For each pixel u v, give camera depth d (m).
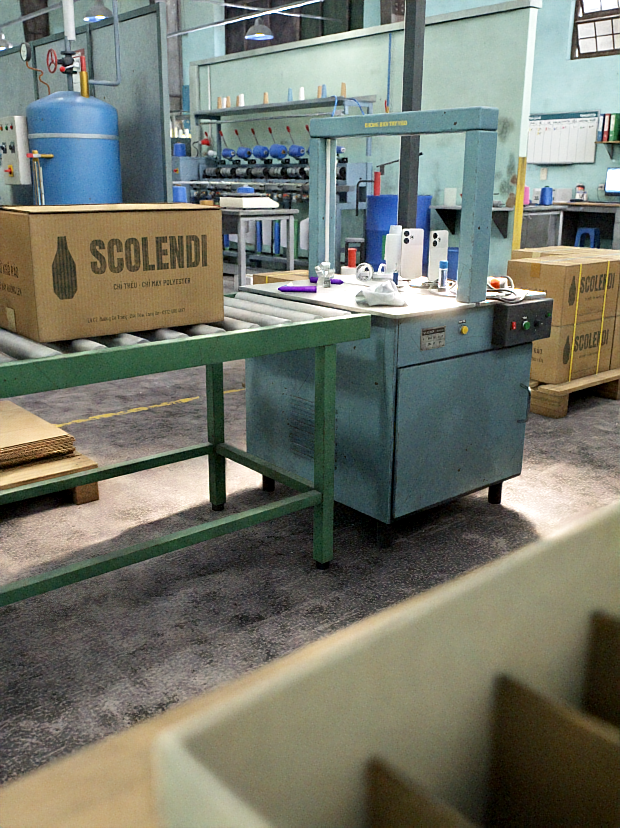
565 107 10.244
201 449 2.504
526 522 2.529
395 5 11.640
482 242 2.228
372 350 2.190
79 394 3.969
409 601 0.495
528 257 4.208
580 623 0.340
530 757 0.295
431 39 6.953
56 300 1.690
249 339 1.875
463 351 2.312
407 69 2.811
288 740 0.229
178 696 1.674
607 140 9.632
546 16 10.228
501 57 6.454
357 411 2.281
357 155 7.878
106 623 1.945
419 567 2.233
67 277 1.693
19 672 1.752
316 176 2.641
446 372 2.265
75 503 2.642
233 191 8.696
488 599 0.285
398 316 2.078
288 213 5.949
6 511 2.588
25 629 1.918
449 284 2.527
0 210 1.741
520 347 2.466
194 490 2.769
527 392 2.543
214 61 9.355
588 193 10.207
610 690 0.345
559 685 0.339
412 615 0.257
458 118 2.166
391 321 2.115
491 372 2.399
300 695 0.228
